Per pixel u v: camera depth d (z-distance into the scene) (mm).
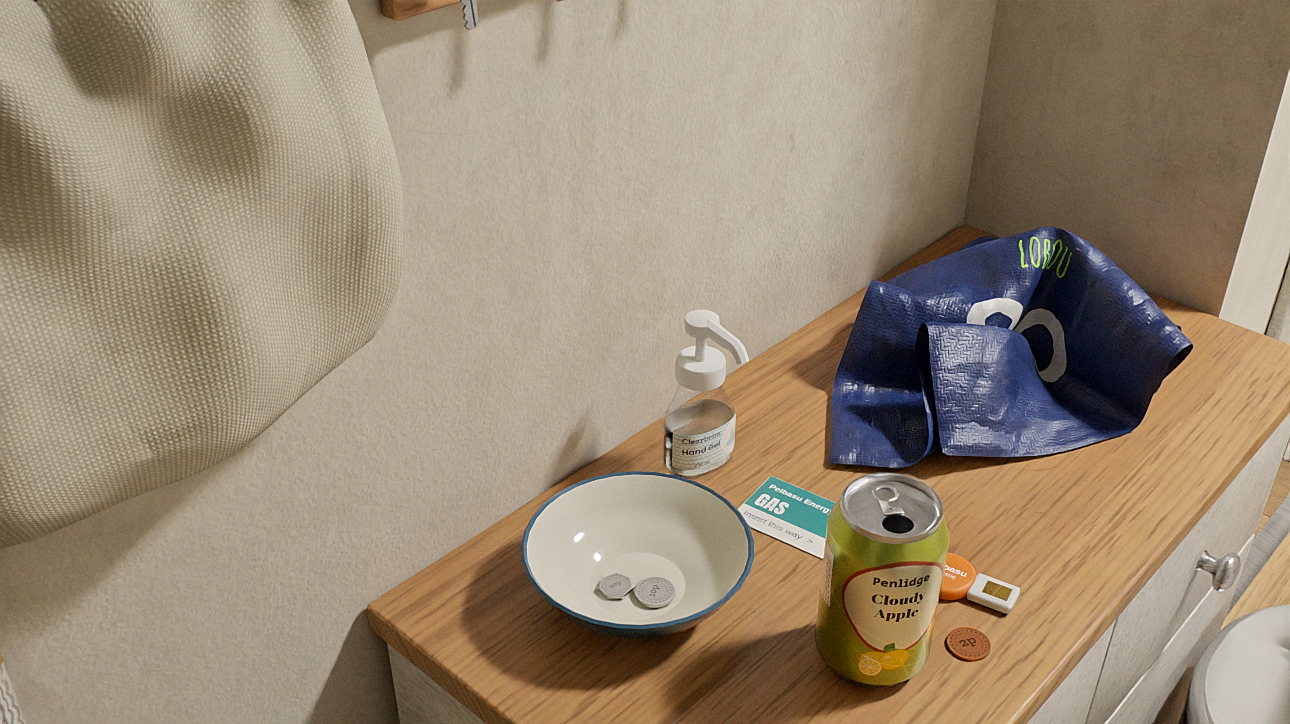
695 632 755
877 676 703
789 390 965
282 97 503
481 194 718
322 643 763
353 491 733
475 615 766
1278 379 980
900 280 1001
